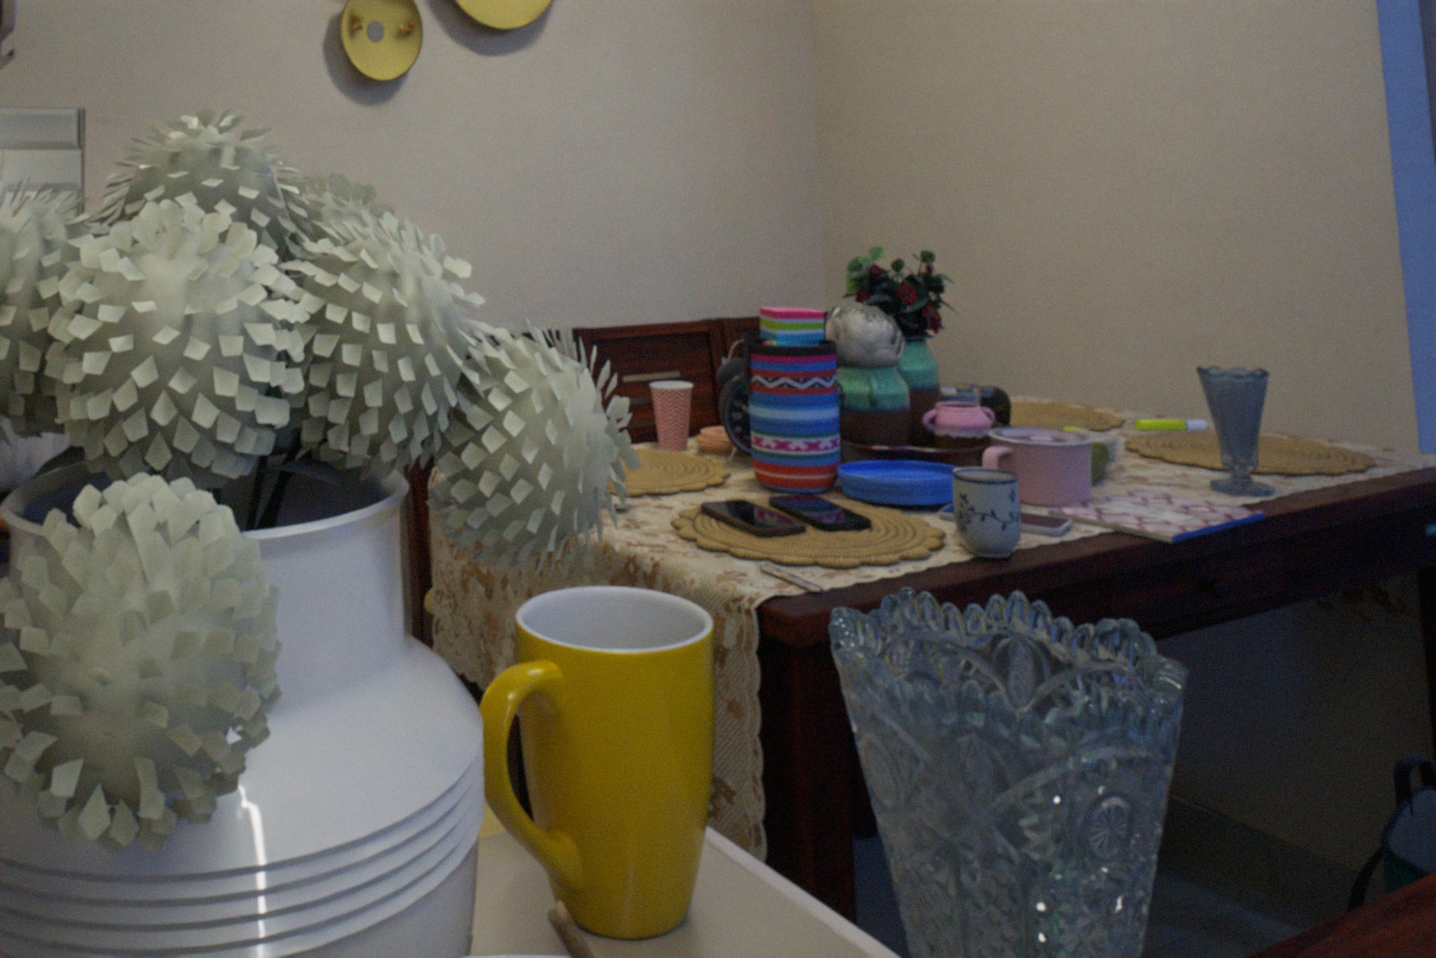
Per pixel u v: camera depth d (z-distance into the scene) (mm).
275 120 2697
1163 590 1629
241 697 297
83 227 411
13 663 291
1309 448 2088
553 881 528
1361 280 2177
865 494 1785
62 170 2480
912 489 1746
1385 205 2147
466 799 384
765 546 1558
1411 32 2209
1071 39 2698
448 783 371
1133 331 2552
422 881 358
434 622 2061
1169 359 2482
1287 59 2298
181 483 327
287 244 424
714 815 1413
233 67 2667
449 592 2023
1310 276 2252
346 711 371
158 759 288
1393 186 2137
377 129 2802
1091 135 2649
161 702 285
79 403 343
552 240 2976
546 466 391
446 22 2908
